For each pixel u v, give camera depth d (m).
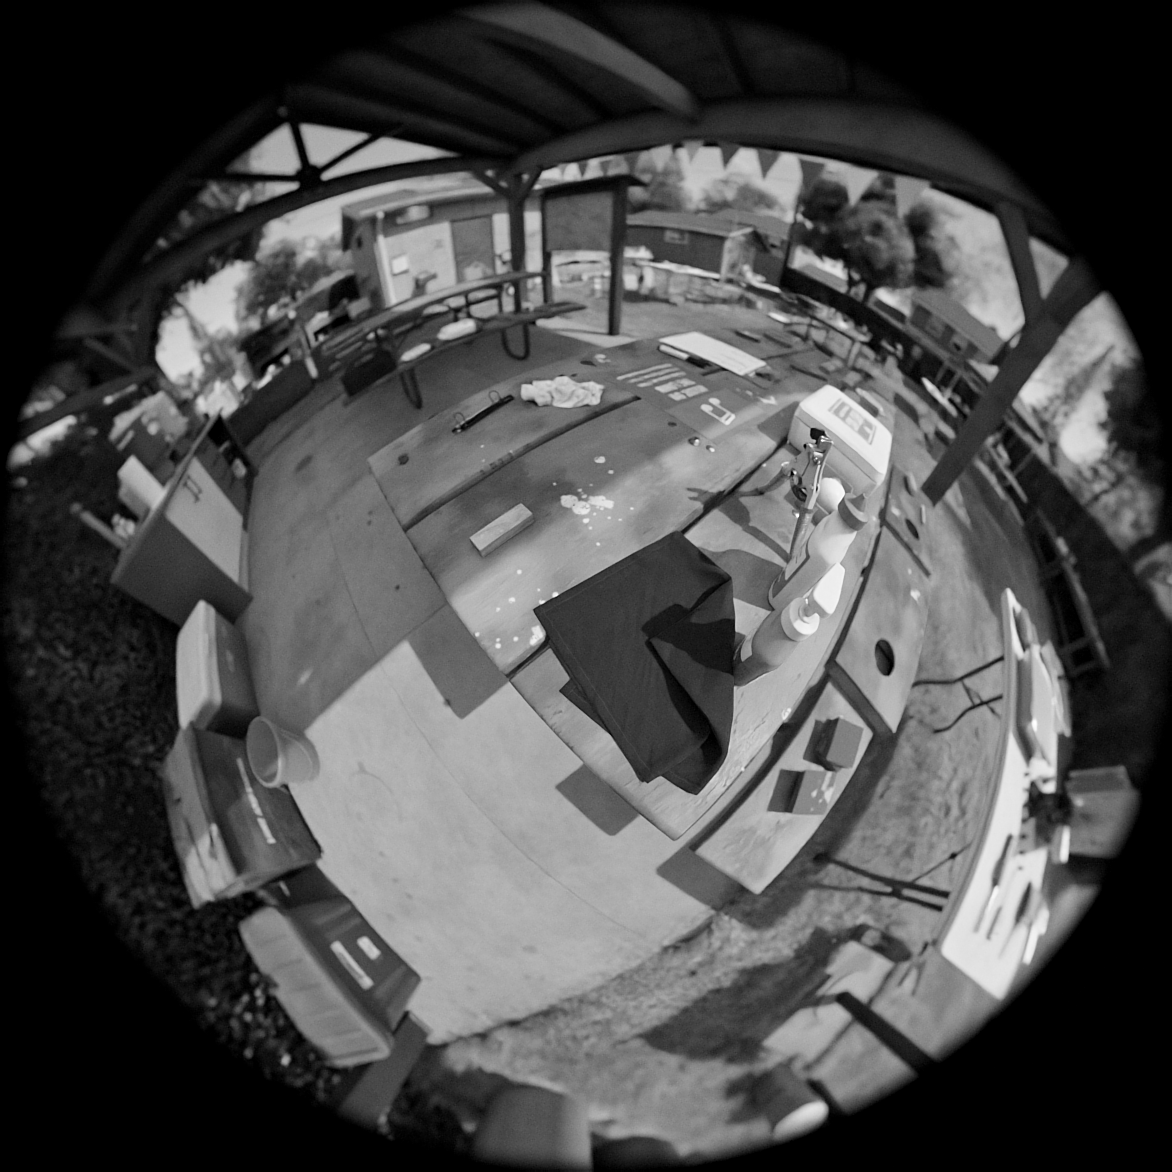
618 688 0.310
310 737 0.868
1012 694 0.246
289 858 0.414
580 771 0.923
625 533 0.400
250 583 1.200
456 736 0.958
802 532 0.353
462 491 0.449
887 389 3.141
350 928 0.373
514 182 1.163
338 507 1.443
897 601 0.644
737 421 0.534
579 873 0.737
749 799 0.496
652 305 3.268
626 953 0.535
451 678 1.053
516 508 0.397
